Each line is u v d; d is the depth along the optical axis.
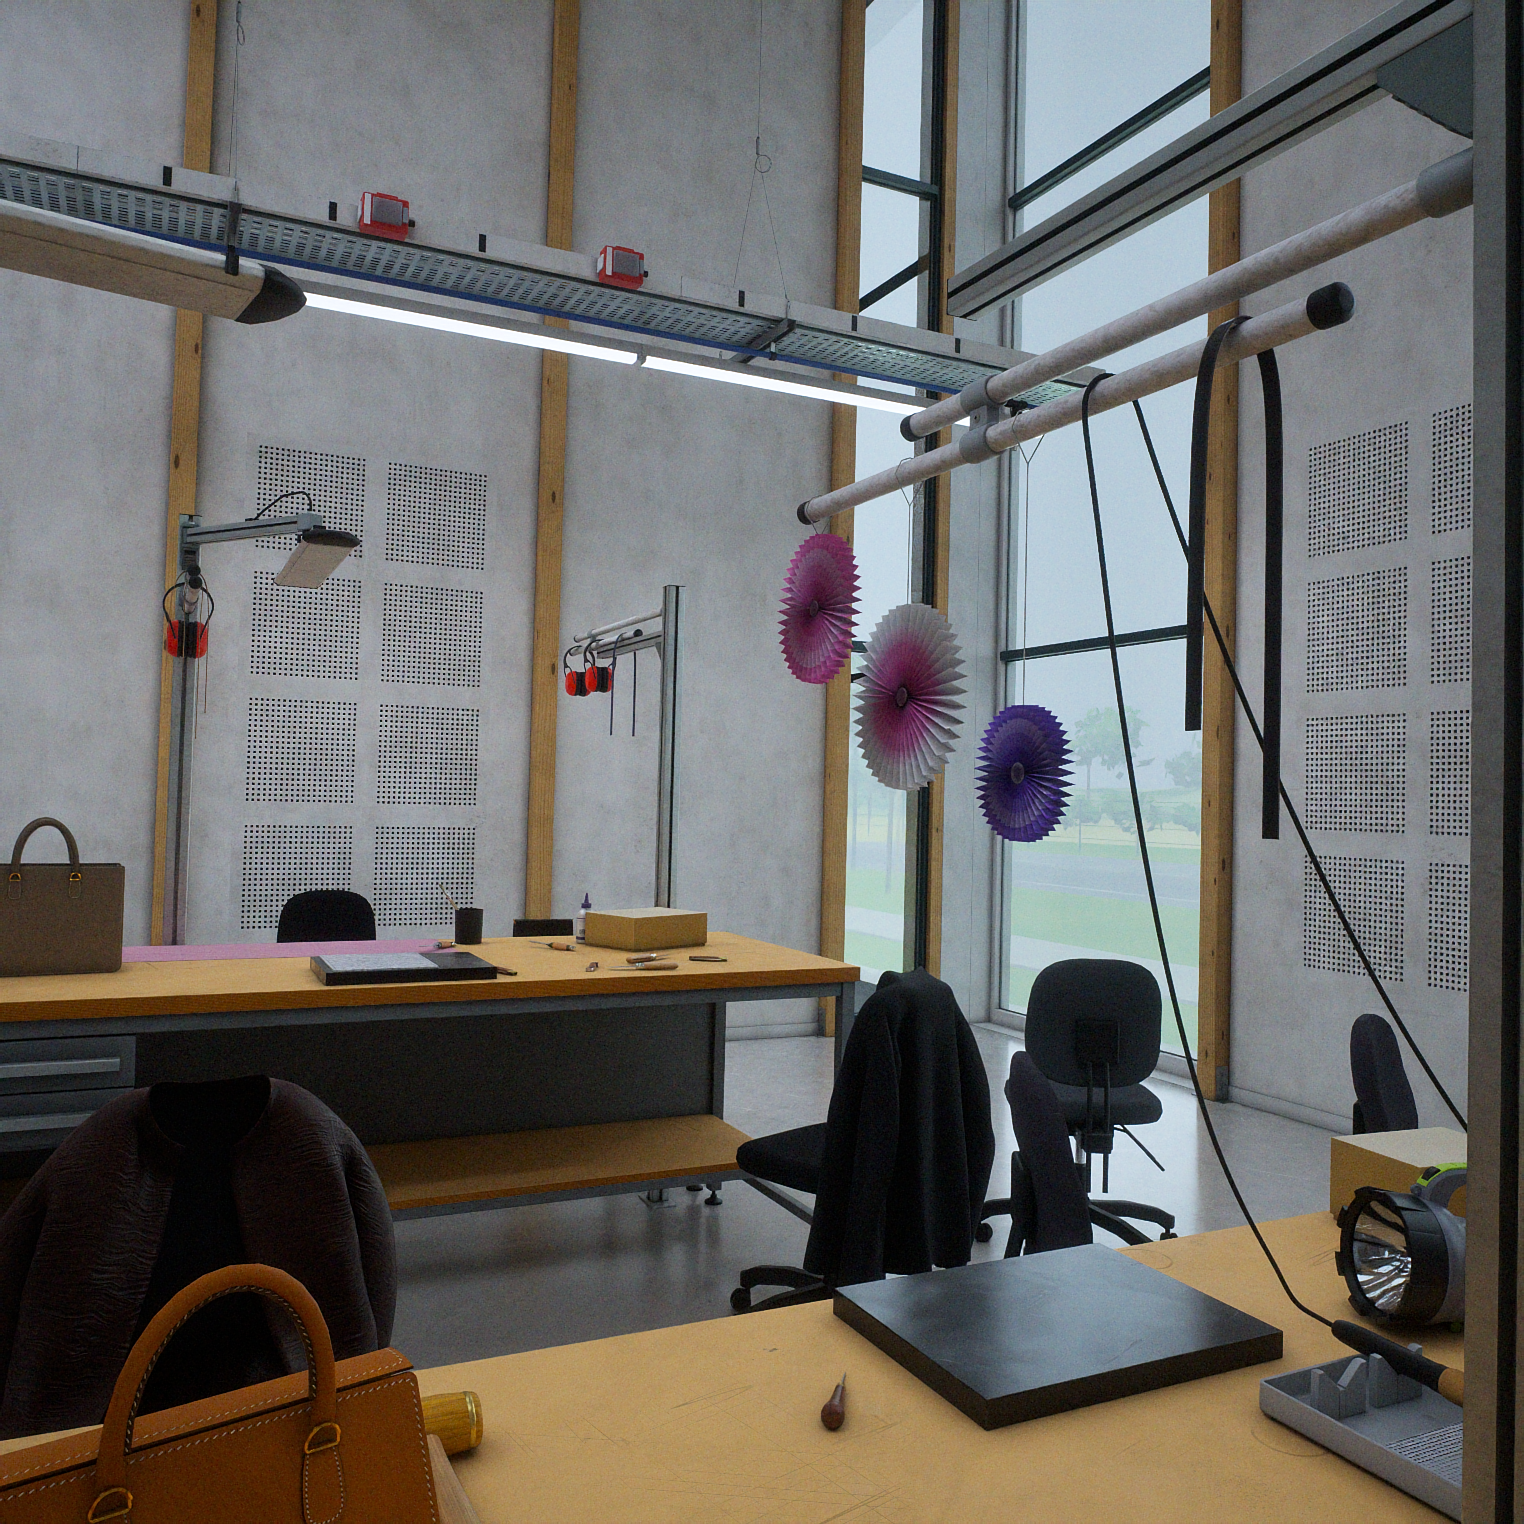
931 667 1.429
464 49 6.441
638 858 6.787
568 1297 3.394
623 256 4.550
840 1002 3.471
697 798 6.945
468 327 4.777
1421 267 5.124
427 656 6.310
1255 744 5.810
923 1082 2.925
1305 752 5.557
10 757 5.505
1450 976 4.902
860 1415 1.234
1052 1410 1.243
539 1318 3.254
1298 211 5.693
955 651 1.395
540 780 6.458
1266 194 5.862
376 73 6.245
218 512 5.894
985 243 7.869
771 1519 1.051
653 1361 1.340
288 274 6.048
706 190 7.030
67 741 5.604
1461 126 0.845
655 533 6.861
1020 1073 2.137
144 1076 3.469
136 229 4.018
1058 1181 2.014
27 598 5.544
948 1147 2.970
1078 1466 1.147
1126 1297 1.469
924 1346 1.325
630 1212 4.097
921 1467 1.140
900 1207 2.907
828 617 1.637
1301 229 5.674
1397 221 0.902
